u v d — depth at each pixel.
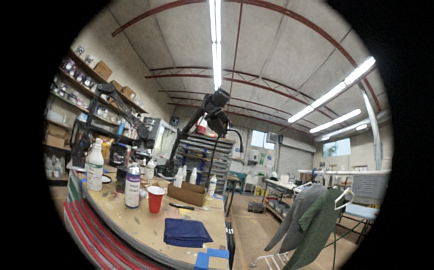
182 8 0.705
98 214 0.177
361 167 1.114
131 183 0.281
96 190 0.207
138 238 0.151
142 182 0.472
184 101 4.363
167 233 0.217
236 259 0.668
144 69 2.177
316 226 0.285
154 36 1.223
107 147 0.615
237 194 3.584
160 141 3.760
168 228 0.244
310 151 4.108
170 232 0.229
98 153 0.248
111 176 0.411
